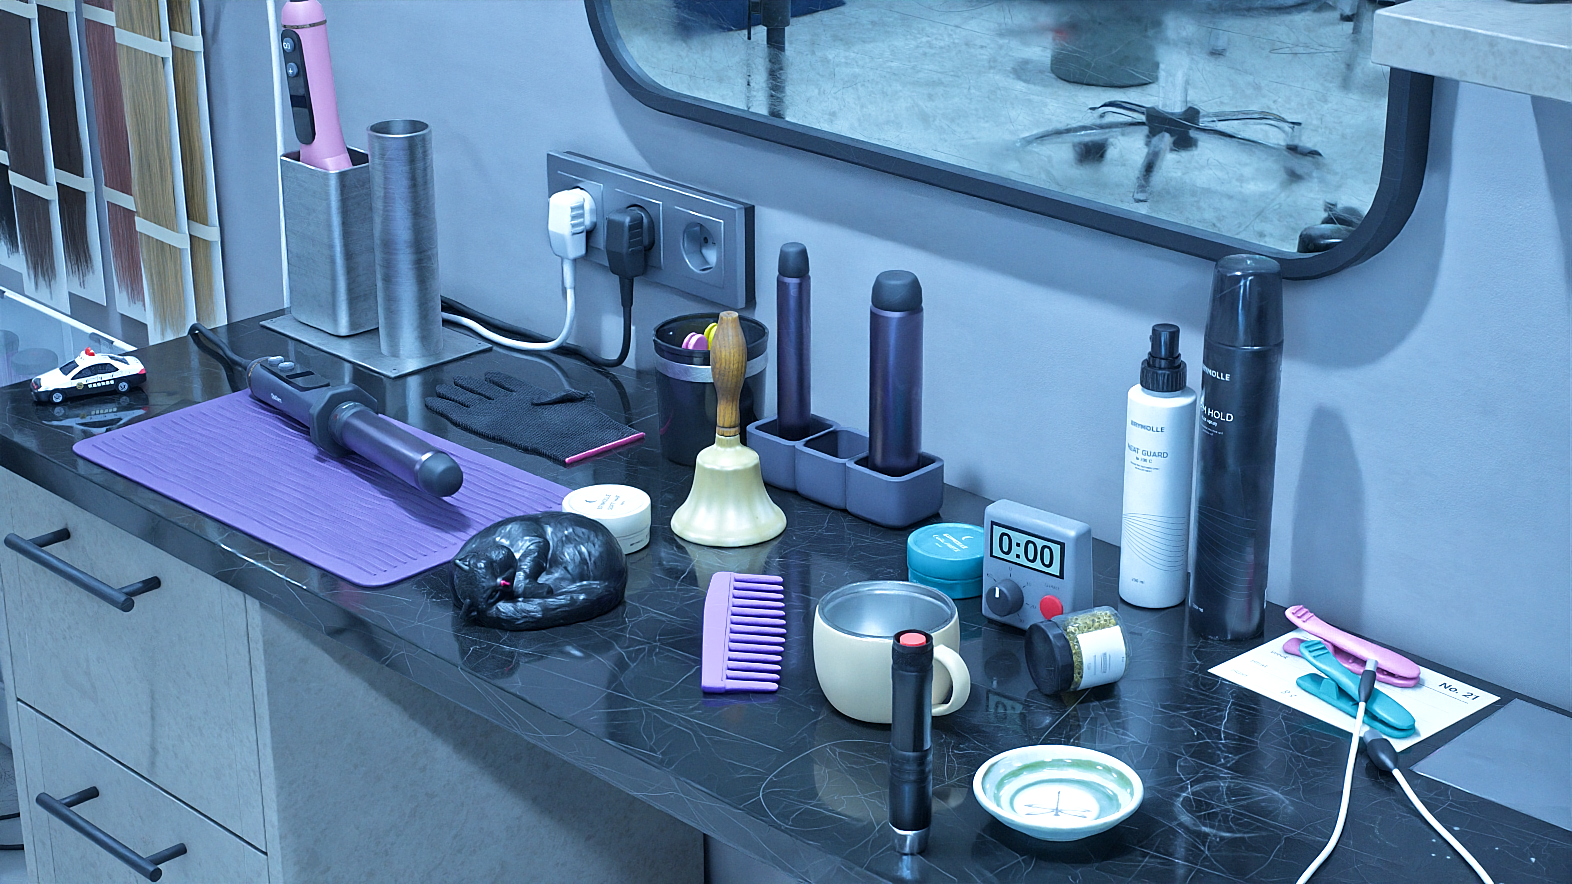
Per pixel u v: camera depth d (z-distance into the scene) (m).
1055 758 1.593
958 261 1.979
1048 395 1.951
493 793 2.165
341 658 2.016
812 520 1.963
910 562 1.848
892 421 1.930
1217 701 1.699
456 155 2.379
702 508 1.929
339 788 2.048
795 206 2.087
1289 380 1.793
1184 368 1.774
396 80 2.413
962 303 1.988
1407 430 1.736
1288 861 1.518
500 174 2.341
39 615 2.205
